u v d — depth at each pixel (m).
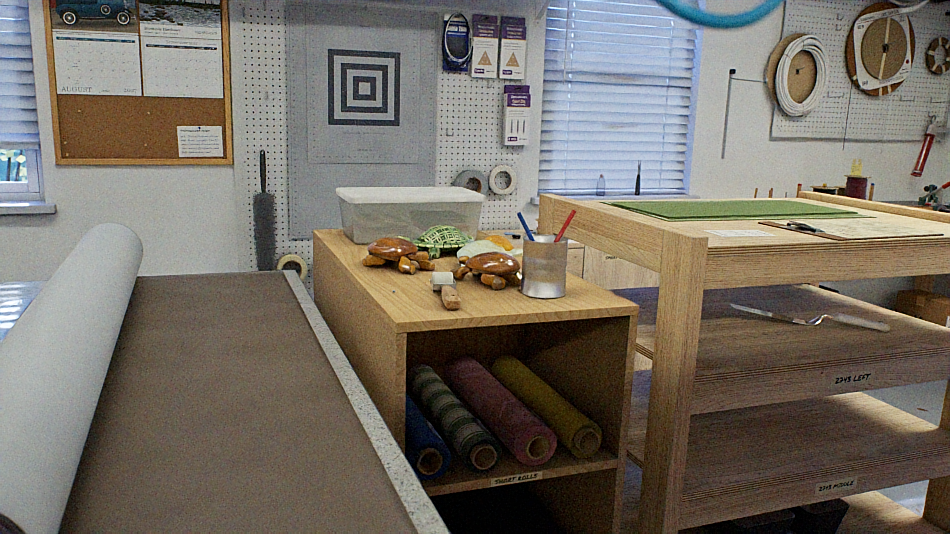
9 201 2.727
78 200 2.743
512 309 1.285
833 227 1.630
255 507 0.835
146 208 2.829
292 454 0.964
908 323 1.824
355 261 1.629
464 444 1.321
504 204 3.304
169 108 2.772
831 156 3.910
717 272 1.388
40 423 0.745
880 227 1.654
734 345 1.609
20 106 2.639
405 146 3.083
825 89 3.715
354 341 1.522
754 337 1.671
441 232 1.713
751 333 1.701
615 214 1.601
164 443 0.981
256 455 0.958
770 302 1.987
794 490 1.583
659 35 3.444
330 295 1.781
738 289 2.123
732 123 3.653
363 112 2.995
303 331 1.477
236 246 2.974
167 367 1.257
